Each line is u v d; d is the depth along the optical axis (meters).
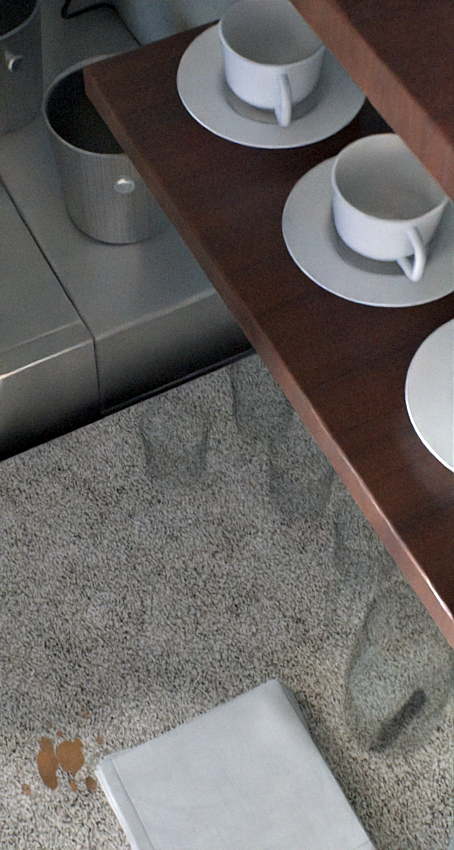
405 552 0.867
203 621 1.405
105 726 1.344
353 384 0.932
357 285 0.954
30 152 1.617
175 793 1.294
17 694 1.360
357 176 0.983
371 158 0.976
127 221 1.505
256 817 1.283
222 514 1.473
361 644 1.394
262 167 1.038
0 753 1.328
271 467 1.505
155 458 1.509
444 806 1.305
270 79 1.011
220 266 0.986
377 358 0.944
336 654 1.387
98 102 1.094
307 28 1.052
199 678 1.372
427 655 1.388
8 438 1.535
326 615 1.410
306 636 1.398
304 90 1.033
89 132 1.556
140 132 1.056
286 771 1.307
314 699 1.361
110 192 1.461
